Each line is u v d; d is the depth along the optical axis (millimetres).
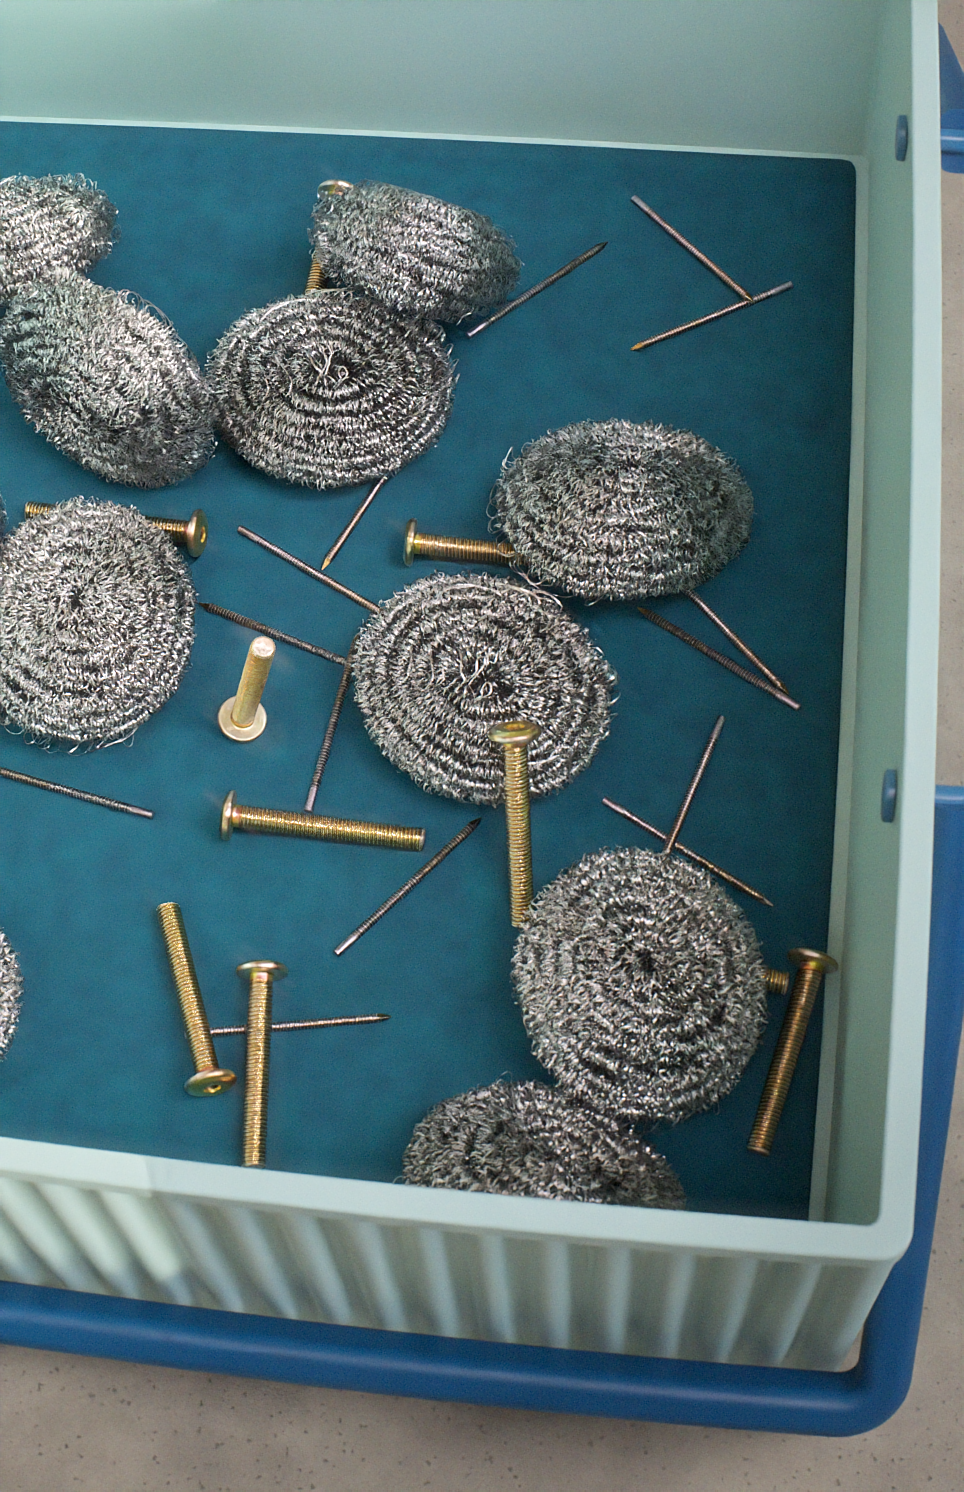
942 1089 608
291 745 810
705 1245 541
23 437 888
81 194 884
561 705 770
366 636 827
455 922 769
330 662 823
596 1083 694
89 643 798
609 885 719
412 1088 743
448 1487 708
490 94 912
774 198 896
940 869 601
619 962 704
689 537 781
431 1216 554
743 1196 709
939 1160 611
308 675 822
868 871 674
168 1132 746
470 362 878
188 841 797
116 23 914
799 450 839
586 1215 549
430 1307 640
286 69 920
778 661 800
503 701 773
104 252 877
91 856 799
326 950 771
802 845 765
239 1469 720
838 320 864
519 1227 550
